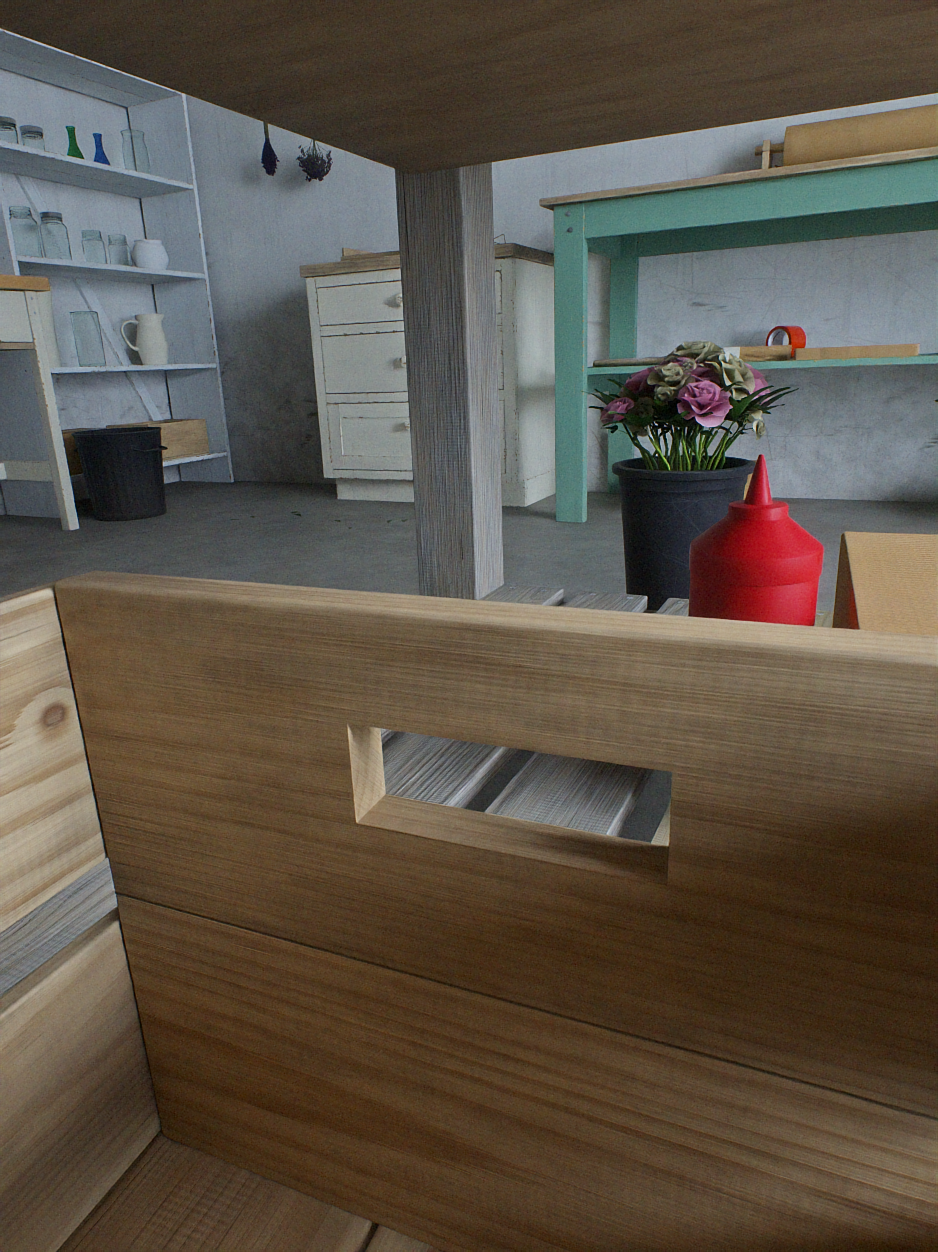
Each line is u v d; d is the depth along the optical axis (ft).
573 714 0.665
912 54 2.073
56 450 8.702
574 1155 0.808
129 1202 1.003
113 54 1.857
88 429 10.423
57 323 10.628
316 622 0.739
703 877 0.663
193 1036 0.995
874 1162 0.679
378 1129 0.911
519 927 0.751
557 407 7.978
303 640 0.751
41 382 8.482
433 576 3.649
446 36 1.834
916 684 0.557
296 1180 0.999
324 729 0.772
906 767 0.576
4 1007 0.860
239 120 10.715
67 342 10.785
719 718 0.618
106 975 0.976
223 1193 1.009
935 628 1.499
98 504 9.417
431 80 2.116
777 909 0.646
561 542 7.382
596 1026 0.750
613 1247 0.824
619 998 0.731
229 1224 0.972
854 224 8.046
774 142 8.214
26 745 0.848
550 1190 0.835
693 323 9.027
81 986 0.942
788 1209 0.727
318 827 0.812
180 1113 1.054
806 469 8.955
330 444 9.875
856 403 8.563
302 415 11.615
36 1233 0.912
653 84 2.220
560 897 0.723
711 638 0.608
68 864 0.911
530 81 2.155
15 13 1.629
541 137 2.705
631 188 7.038
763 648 0.591
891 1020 0.636
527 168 9.318
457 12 1.711
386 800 0.830
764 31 1.883
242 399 11.990
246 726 0.810
